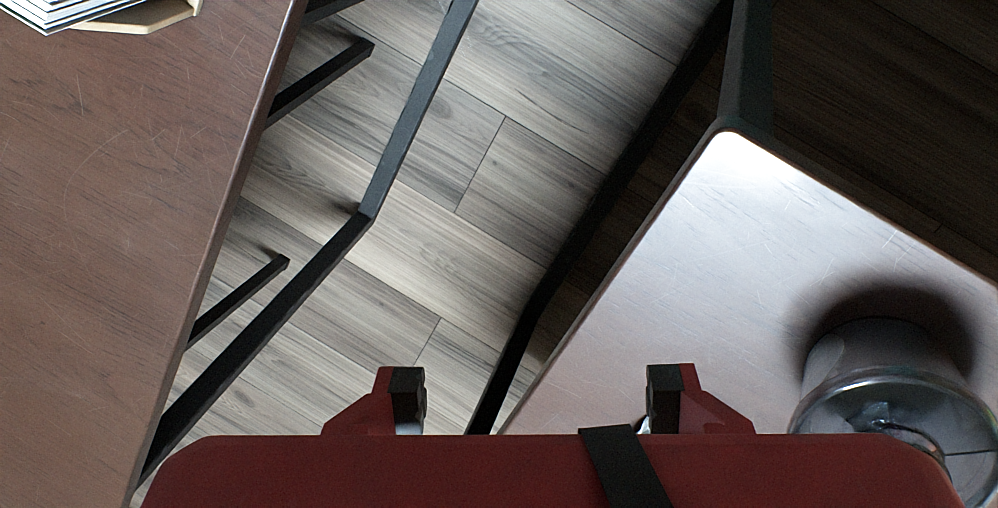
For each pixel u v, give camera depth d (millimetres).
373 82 1363
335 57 1251
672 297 539
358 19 1322
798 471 212
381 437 236
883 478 208
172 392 1828
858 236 488
